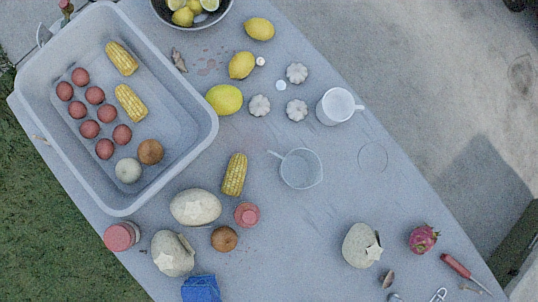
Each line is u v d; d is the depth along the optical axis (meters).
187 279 0.973
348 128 1.038
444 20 1.880
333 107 1.041
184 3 1.063
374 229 0.990
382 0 1.897
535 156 1.745
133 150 1.027
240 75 1.022
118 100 1.023
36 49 1.863
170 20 1.061
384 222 0.993
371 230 0.924
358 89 1.815
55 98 1.053
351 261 0.902
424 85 1.818
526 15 1.896
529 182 1.721
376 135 1.034
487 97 1.806
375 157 1.024
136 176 0.975
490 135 1.770
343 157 1.025
